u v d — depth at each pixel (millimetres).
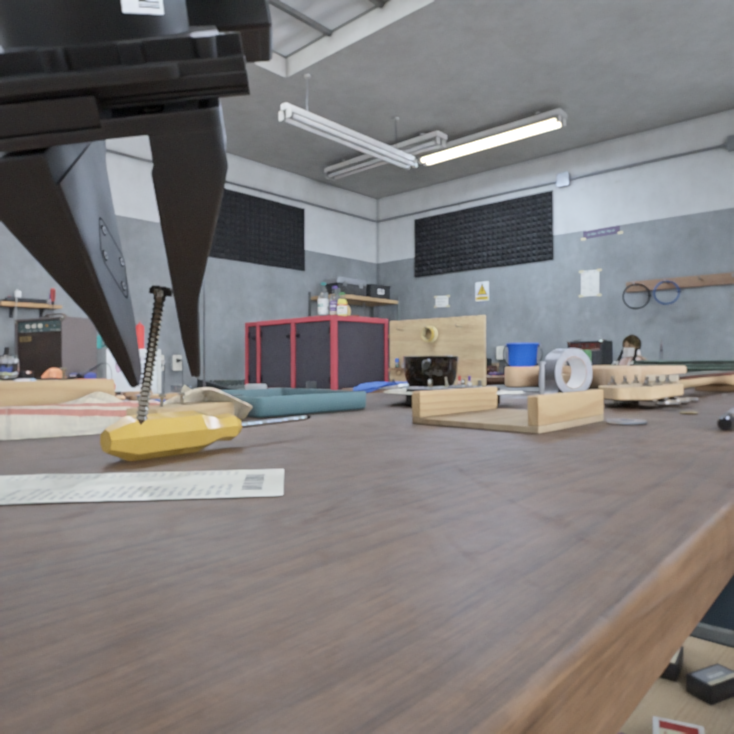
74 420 499
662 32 3069
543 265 4978
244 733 87
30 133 149
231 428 387
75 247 165
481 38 3146
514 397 938
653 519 206
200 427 362
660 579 153
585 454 354
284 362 3764
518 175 5132
